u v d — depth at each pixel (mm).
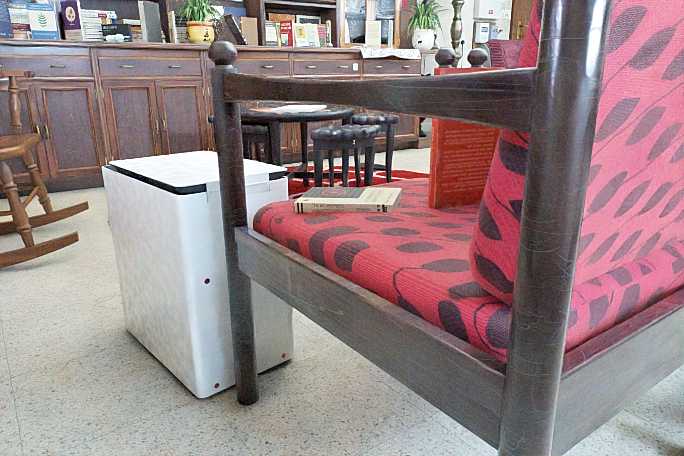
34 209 2604
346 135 2148
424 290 610
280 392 1095
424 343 554
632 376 569
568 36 355
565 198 386
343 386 1114
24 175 2806
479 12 5174
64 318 1438
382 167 2918
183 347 1064
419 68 4314
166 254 1028
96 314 1460
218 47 844
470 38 5293
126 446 942
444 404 546
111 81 2950
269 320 1133
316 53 3703
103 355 1247
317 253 786
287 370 1175
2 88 2660
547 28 365
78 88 2859
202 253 982
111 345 1292
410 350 577
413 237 733
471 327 549
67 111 2863
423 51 4252
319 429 981
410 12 4737
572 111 367
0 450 938
